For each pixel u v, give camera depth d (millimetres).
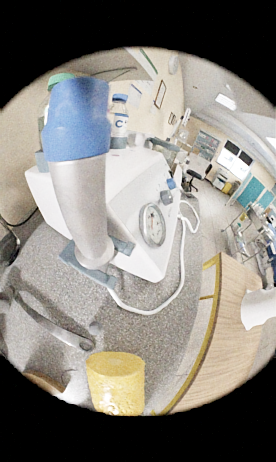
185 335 146
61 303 142
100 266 78
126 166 144
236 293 268
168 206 229
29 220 221
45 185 105
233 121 1232
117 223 109
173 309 182
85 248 62
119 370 59
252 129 976
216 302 261
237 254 1604
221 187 3745
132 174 139
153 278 178
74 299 156
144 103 460
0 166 82
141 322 158
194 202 465
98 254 74
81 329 124
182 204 422
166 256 185
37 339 73
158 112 744
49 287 151
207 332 203
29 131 105
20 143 105
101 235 60
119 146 212
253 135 1133
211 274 1232
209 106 1256
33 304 116
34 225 218
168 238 202
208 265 443
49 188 106
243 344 124
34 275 151
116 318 154
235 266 349
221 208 2626
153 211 165
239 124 1185
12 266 135
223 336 167
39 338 77
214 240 1664
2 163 84
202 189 3078
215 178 3657
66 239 225
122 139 201
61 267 184
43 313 115
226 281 296
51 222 191
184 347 127
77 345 97
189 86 602
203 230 1749
